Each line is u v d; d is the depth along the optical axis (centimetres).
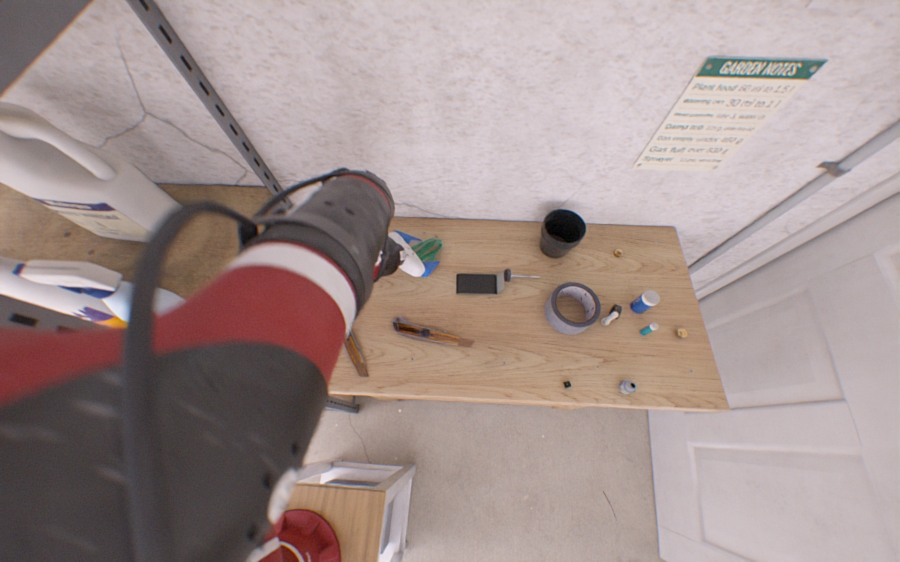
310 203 27.1
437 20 43.0
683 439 117.3
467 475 132.1
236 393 11.8
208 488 9.9
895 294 64.9
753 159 61.4
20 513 7.7
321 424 140.2
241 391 11.9
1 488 7.7
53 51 49.0
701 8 40.6
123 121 60.0
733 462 95.9
